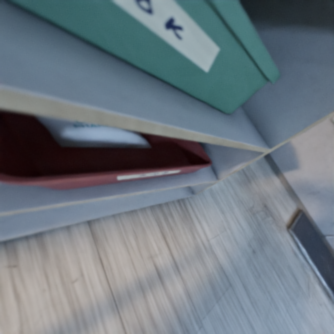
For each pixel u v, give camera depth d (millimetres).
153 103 94
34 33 63
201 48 96
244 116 244
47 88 55
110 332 297
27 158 160
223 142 150
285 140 226
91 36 77
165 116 96
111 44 82
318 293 935
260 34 207
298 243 1060
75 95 61
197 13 78
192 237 532
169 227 493
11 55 52
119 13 71
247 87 142
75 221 293
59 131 186
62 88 59
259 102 239
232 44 98
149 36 83
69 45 72
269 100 226
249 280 609
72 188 172
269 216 1020
